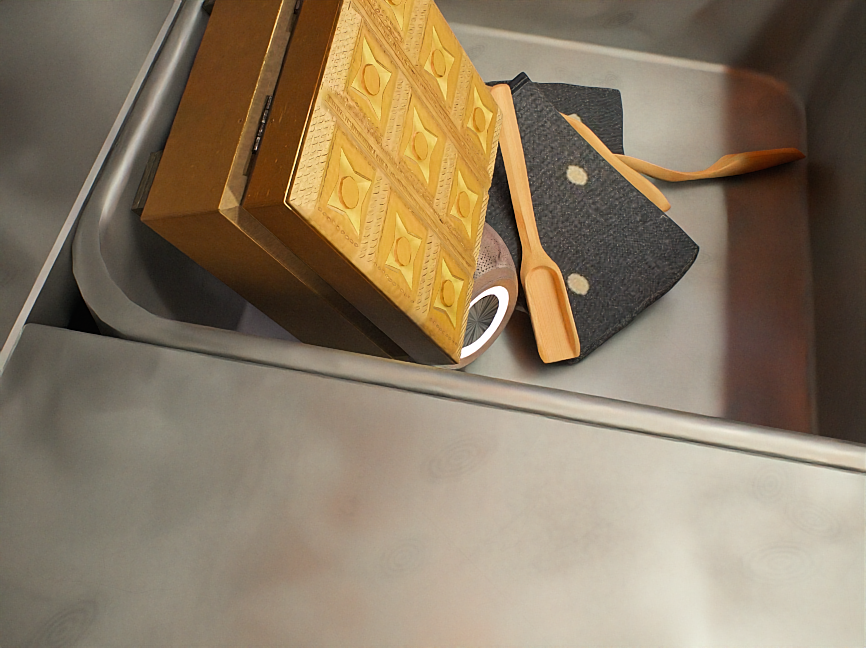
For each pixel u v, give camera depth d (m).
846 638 0.287
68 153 0.377
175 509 0.301
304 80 0.365
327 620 0.284
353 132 0.379
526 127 0.608
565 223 0.591
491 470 0.312
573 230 0.590
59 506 0.300
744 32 0.686
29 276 0.346
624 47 0.718
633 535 0.302
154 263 0.420
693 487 0.311
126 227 0.382
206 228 0.369
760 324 0.596
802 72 0.688
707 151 0.672
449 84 0.450
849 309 0.539
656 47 0.712
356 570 0.292
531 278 0.572
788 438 0.323
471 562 0.295
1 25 0.415
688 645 0.284
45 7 0.422
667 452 0.318
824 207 0.613
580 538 0.301
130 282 0.395
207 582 0.289
